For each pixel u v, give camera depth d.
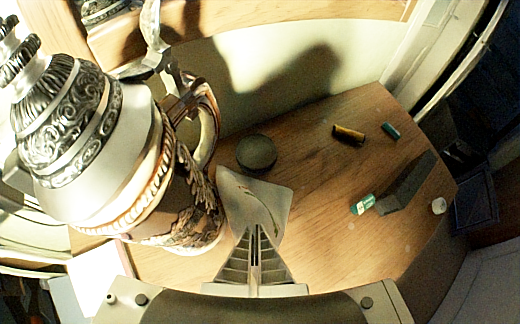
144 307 0.051
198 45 0.170
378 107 0.405
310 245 0.252
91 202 0.053
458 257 0.853
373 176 0.314
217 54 0.191
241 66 0.222
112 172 0.059
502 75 1.447
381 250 0.247
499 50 1.312
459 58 0.907
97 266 0.189
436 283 0.777
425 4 0.247
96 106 0.055
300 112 0.372
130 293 0.055
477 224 0.709
